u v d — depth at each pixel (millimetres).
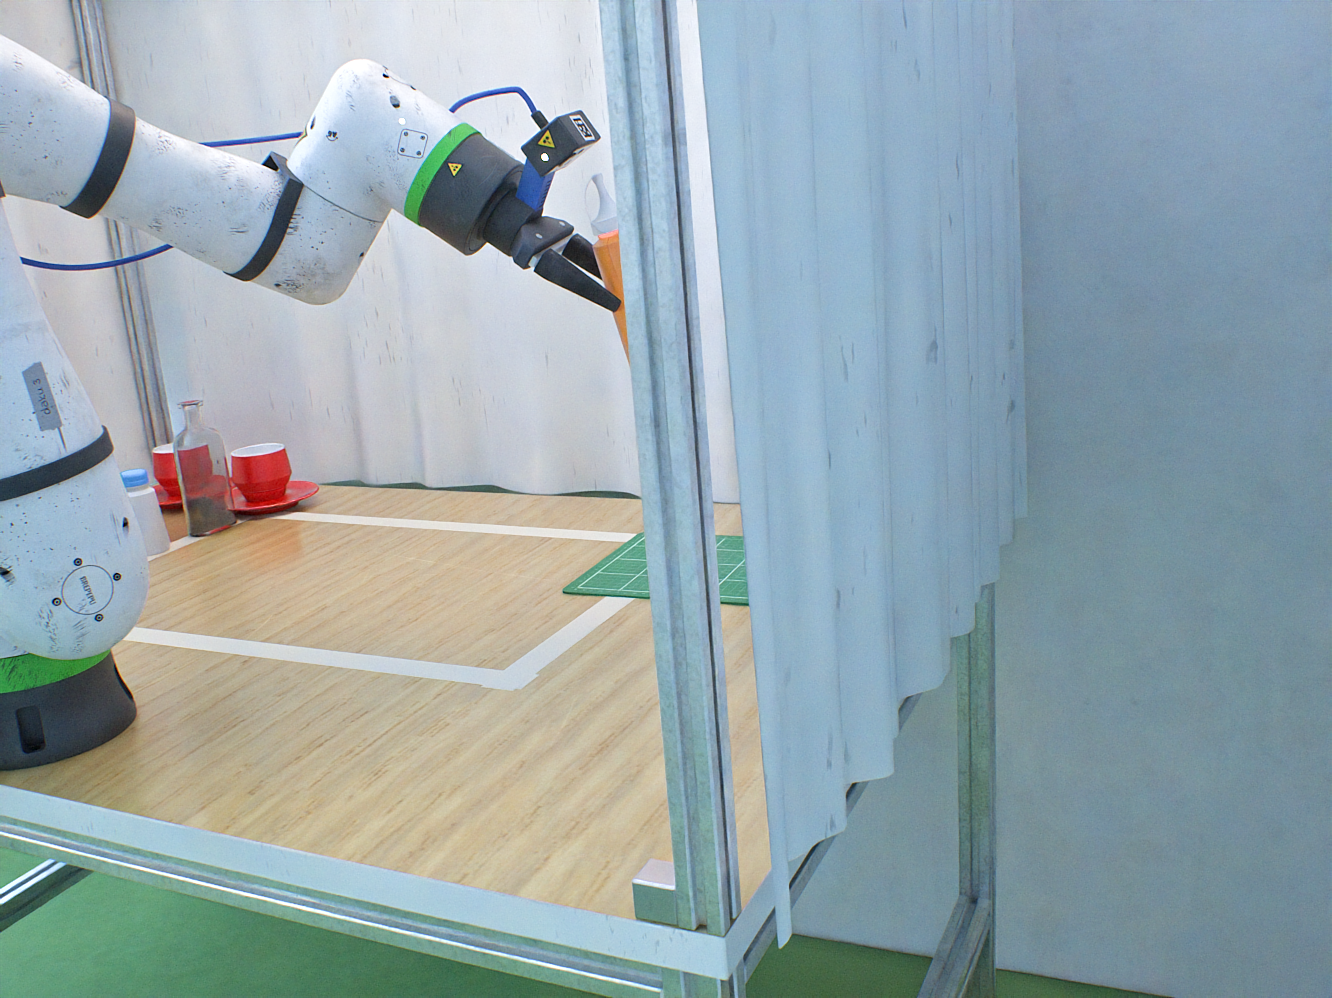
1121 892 1718
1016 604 1669
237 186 1106
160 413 2030
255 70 1827
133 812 949
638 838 859
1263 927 1650
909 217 958
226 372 1997
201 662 1249
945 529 1051
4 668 1025
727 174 624
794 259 748
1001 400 1367
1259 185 1418
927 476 1012
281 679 1189
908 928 1870
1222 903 1664
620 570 1419
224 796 965
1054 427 1587
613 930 775
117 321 1990
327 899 893
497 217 1141
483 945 846
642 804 905
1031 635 1672
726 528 1554
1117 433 1557
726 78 616
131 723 1112
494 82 1666
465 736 1038
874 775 912
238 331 1972
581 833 872
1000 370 1358
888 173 936
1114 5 1428
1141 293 1502
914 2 935
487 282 1759
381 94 1123
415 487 2014
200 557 1615
